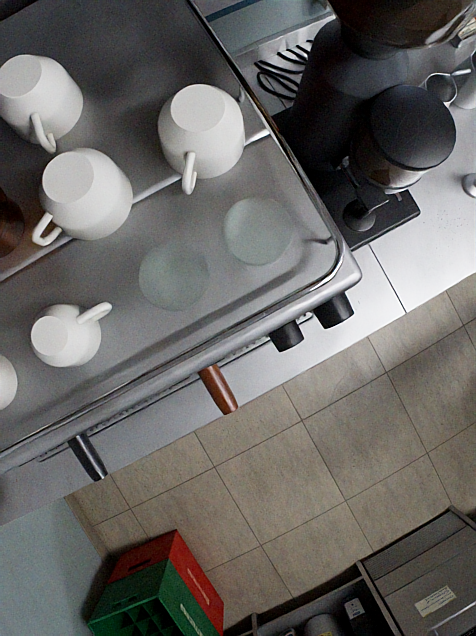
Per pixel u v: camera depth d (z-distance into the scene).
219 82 0.428
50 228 0.423
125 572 1.537
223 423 1.765
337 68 0.548
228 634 1.731
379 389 1.765
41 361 0.419
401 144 0.550
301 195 0.423
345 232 0.833
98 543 1.712
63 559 1.436
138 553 1.671
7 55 0.431
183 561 1.607
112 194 0.378
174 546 1.615
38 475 0.851
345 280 0.420
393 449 1.756
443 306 1.775
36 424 0.417
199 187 0.424
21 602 1.112
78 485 0.850
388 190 0.656
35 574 1.248
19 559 1.222
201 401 0.854
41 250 0.423
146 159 0.425
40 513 1.473
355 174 0.678
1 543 1.189
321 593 1.736
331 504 1.750
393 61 0.527
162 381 0.419
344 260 0.420
